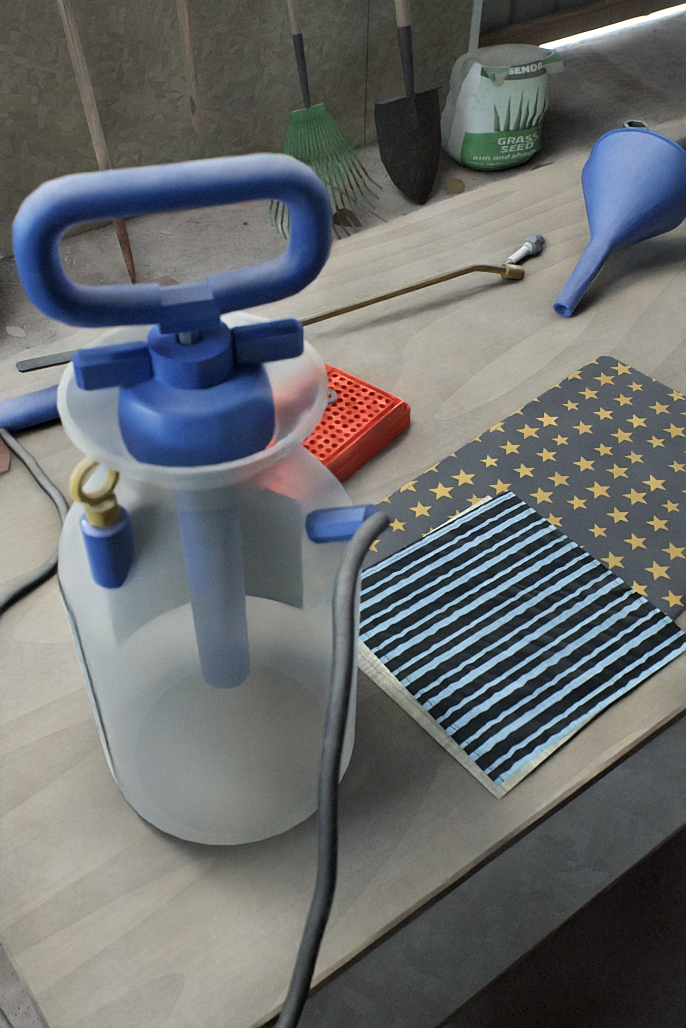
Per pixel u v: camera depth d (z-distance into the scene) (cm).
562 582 82.7
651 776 132.2
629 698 75.4
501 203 130.0
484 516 88.0
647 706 74.9
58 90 245.3
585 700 74.5
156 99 262.2
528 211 128.6
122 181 41.1
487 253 121.0
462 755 71.5
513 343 107.8
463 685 75.2
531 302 113.6
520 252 119.0
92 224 272.1
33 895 63.8
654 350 107.4
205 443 47.5
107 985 60.0
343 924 62.9
